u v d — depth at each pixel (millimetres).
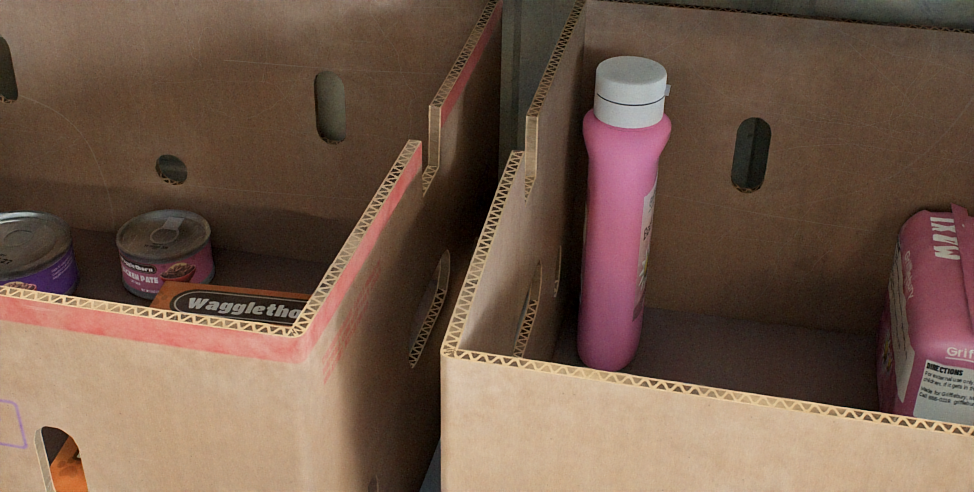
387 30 843
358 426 607
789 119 818
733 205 858
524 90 965
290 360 514
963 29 772
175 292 817
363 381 604
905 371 721
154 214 938
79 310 523
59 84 926
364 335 594
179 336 519
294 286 925
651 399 486
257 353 515
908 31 773
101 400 549
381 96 871
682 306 908
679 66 814
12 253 893
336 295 542
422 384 731
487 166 840
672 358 860
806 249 864
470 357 498
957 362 695
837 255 861
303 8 850
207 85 899
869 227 846
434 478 784
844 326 889
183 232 923
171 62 896
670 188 861
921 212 799
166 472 564
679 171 853
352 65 863
